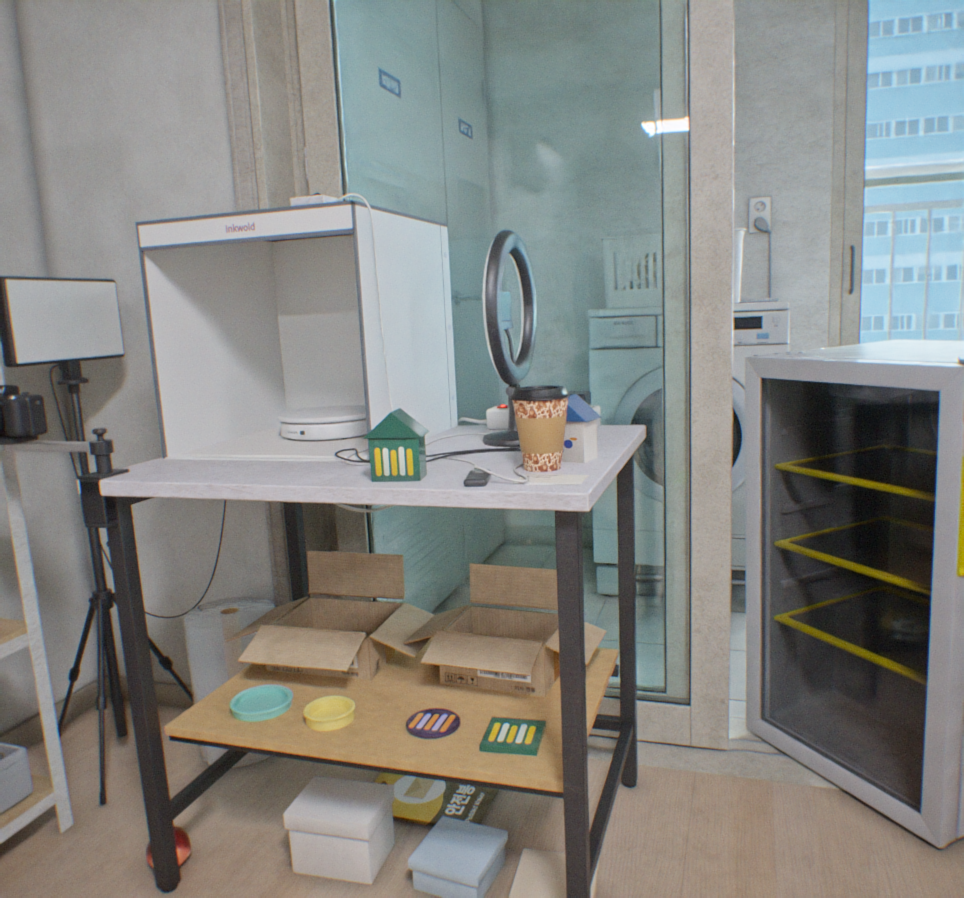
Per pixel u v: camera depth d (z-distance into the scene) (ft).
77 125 6.043
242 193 5.688
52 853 4.903
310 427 4.777
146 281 4.397
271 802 5.349
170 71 5.720
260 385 5.449
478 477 3.466
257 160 5.640
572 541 3.385
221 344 5.039
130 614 4.208
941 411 4.156
